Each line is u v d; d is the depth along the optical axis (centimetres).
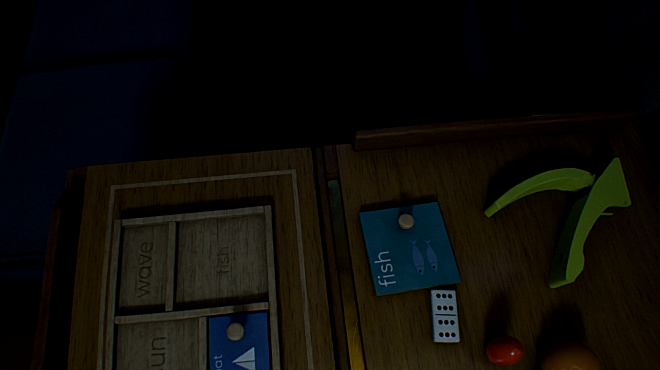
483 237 45.2
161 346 39.6
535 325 41.3
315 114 136.6
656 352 40.4
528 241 45.1
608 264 44.0
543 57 148.4
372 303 42.1
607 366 39.6
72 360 39.4
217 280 42.4
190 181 47.6
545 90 142.1
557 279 41.6
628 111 48.3
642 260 44.2
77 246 44.5
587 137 50.8
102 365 39.3
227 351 38.5
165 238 44.2
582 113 48.0
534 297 42.5
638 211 46.7
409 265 42.7
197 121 119.5
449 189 47.6
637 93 114.8
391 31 152.1
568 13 158.6
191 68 115.3
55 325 38.4
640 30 112.0
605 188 44.2
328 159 49.0
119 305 41.2
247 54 146.7
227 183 47.6
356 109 137.7
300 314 41.6
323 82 142.1
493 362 37.8
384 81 142.6
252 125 134.5
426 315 41.7
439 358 40.0
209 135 132.6
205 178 47.8
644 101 113.0
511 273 43.6
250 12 155.1
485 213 46.1
